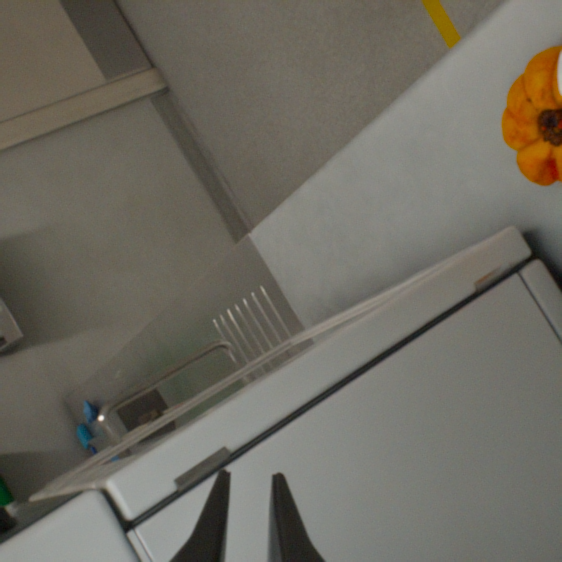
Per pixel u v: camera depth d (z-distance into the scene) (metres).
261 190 2.827
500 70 0.629
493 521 0.577
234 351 0.969
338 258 0.932
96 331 2.702
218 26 2.576
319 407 0.549
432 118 0.710
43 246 2.709
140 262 2.824
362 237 0.875
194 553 0.161
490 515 0.578
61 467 2.550
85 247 2.763
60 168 2.802
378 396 0.568
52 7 2.945
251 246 1.092
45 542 0.462
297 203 0.949
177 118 3.023
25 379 2.576
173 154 2.982
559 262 0.669
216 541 0.166
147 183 2.912
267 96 2.533
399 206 0.801
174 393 1.659
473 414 0.595
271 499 0.189
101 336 2.704
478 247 0.639
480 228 0.724
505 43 0.614
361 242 0.881
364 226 0.863
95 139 2.880
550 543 0.591
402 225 0.811
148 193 2.904
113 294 2.757
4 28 2.854
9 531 0.502
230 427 0.521
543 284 0.652
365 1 2.007
